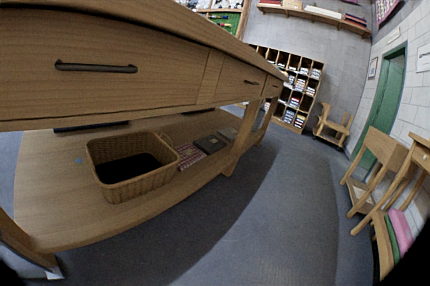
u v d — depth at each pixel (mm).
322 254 313
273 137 2069
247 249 471
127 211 414
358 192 680
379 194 471
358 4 1613
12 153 368
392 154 363
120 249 344
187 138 1107
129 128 998
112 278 185
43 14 91
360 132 1562
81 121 185
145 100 274
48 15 98
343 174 1199
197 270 341
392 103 1006
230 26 3568
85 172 494
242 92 624
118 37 192
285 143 1934
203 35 250
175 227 566
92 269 179
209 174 775
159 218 595
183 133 1165
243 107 3287
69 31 131
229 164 1018
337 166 1403
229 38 312
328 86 2465
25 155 332
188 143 989
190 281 278
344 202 720
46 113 133
